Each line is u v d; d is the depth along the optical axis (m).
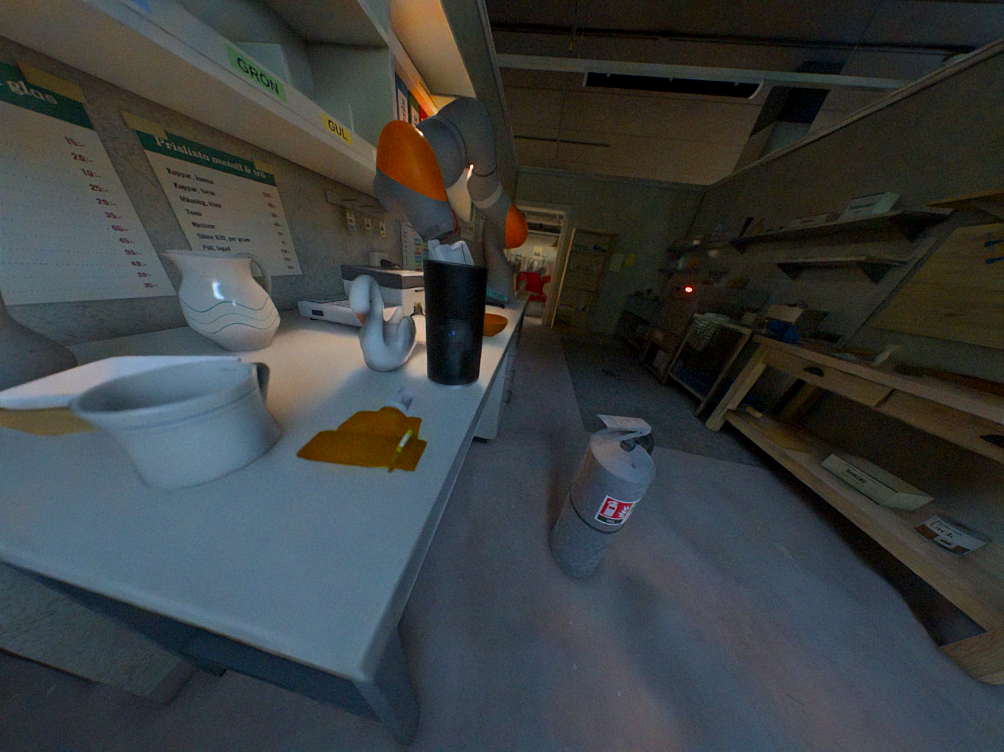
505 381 1.285
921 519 1.020
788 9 1.837
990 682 0.724
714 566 0.934
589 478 0.684
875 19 1.819
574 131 3.813
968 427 0.819
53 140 0.293
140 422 0.144
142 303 0.383
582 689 0.612
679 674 0.659
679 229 3.535
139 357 0.247
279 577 0.138
